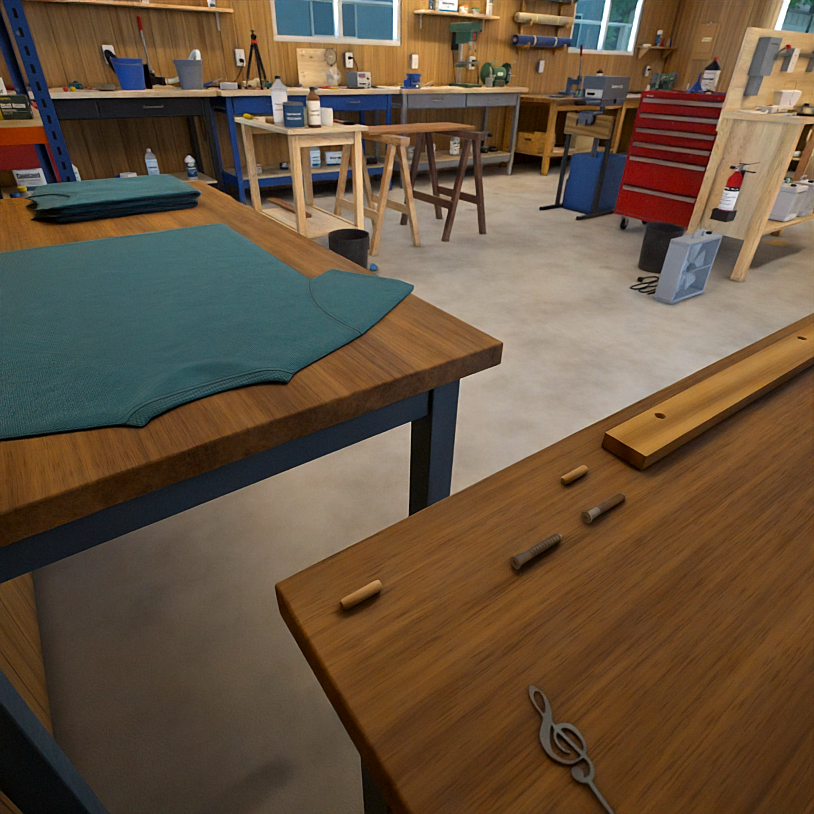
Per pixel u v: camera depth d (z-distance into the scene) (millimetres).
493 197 5189
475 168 3742
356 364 627
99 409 529
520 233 4094
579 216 4468
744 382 576
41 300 763
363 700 297
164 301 768
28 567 495
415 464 816
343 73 5156
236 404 550
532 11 6059
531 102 6524
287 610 349
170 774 960
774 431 526
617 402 2053
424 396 711
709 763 273
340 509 1536
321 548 1412
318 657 319
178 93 3909
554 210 4767
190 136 4647
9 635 977
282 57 4779
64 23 3845
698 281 3059
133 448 485
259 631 1203
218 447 503
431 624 338
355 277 867
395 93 4887
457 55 5771
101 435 501
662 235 3216
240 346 652
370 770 291
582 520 418
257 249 986
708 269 2992
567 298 2964
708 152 3453
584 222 4419
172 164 4667
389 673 311
